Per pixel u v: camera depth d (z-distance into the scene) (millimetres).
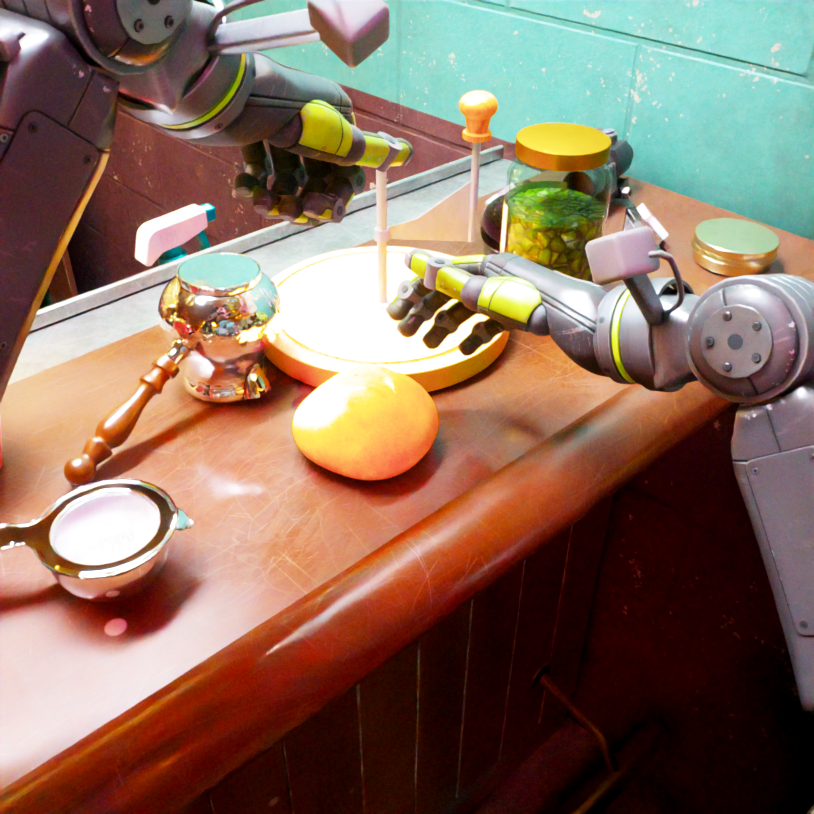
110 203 2315
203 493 605
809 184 921
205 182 1888
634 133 1055
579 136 740
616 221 955
